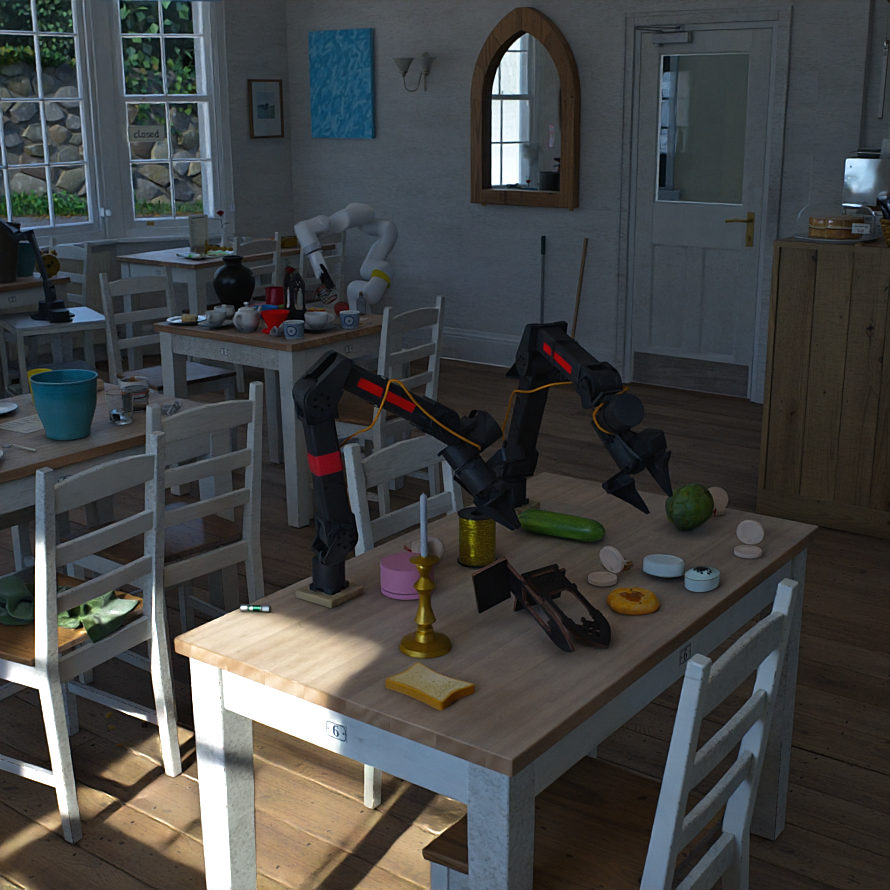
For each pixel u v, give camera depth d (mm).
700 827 1868
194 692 2132
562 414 6621
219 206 8168
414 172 7936
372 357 5345
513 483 2702
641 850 1996
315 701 1923
